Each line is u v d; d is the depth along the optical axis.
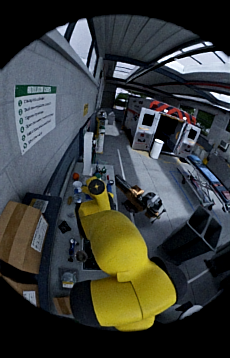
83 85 1.195
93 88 2.146
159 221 1.998
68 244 0.669
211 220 1.145
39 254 0.222
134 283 0.112
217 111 4.100
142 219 1.988
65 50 0.326
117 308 0.072
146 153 4.369
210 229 1.157
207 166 4.755
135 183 2.791
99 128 3.194
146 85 6.463
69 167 1.291
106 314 0.063
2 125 0.204
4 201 0.247
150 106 3.612
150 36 0.958
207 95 3.110
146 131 4.096
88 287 0.104
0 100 0.151
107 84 8.857
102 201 0.438
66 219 0.833
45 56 0.253
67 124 0.973
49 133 0.624
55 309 0.226
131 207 2.069
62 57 0.402
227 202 1.626
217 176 4.074
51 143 0.681
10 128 0.252
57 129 0.746
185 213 2.242
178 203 2.475
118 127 6.798
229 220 2.132
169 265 0.141
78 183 1.117
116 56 2.269
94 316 0.057
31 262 0.169
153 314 0.066
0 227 0.167
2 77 0.106
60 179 0.970
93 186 0.434
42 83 0.355
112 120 6.819
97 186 0.437
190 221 1.446
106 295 0.092
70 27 0.296
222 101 2.654
